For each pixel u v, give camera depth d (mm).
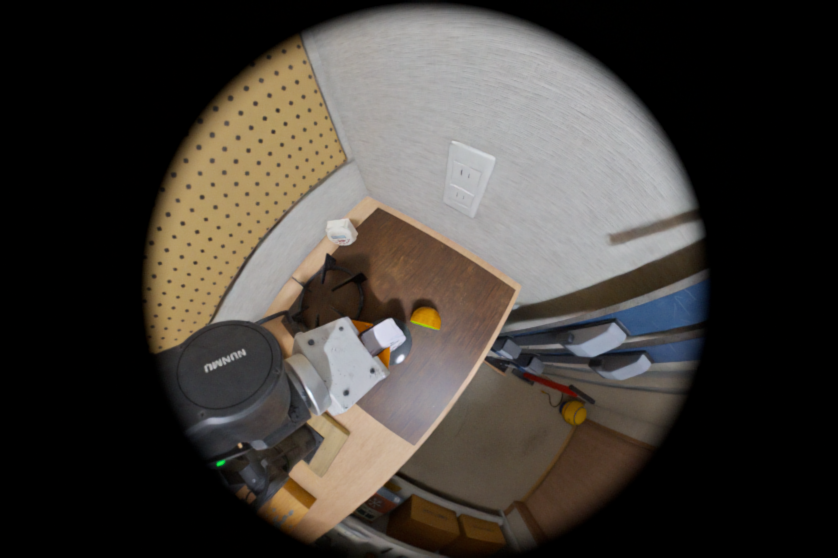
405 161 241
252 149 120
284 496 129
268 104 94
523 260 275
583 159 93
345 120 204
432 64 85
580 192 120
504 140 130
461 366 273
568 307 280
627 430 400
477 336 289
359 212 386
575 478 493
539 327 313
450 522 463
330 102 166
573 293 242
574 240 170
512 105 93
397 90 127
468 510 565
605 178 89
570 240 175
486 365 1034
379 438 230
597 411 692
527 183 157
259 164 142
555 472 657
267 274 274
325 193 300
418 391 259
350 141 253
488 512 607
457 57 72
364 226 366
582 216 138
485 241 304
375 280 323
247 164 127
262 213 193
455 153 175
